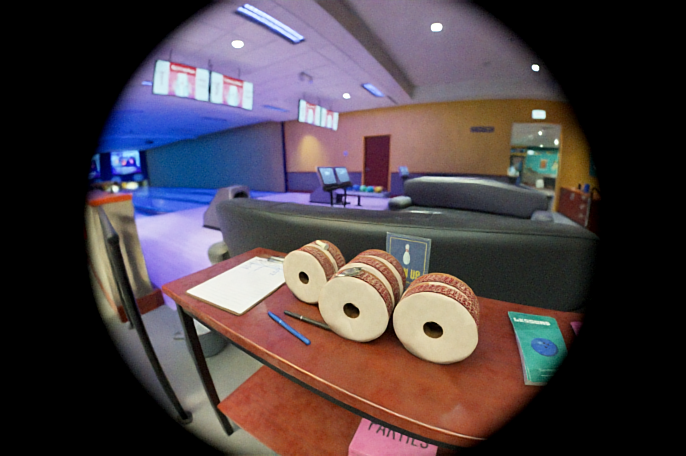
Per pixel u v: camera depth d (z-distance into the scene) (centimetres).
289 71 431.4
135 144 1331.2
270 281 65.7
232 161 1151.7
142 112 649.2
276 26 283.8
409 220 74.5
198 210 600.3
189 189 1294.7
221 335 53.6
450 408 28.6
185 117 800.0
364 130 775.2
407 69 498.9
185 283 64.0
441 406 29.1
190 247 311.5
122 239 143.5
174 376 108.0
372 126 758.4
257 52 343.3
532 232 63.8
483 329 44.5
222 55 339.8
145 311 160.0
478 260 67.5
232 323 47.6
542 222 70.5
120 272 63.7
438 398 30.4
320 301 43.9
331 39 315.1
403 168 567.5
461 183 335.3
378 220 77.1
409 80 569.0
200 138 1256.9
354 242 79.2
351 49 347.4
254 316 50.3
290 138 936.5
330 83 508.1
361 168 812.4
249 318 49.6
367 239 76.9
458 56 414.9
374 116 747.2
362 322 41.2
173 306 172.2
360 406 31.3
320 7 237.0
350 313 43.3
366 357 39.0
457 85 567.1
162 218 506.2
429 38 357.1
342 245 81.5
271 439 65.2
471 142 626.3
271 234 98.9
